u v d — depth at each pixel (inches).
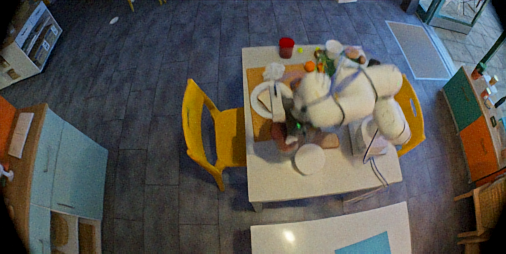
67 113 78.71
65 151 45.39
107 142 72.29
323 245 31.57
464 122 62.78
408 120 43.64
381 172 36.24
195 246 57.51
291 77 45.40
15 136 34.49
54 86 86.56
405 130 22.59
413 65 83.61
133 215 61.17
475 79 57.59
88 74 87.58
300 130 23.78
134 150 70.83
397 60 84.90
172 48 90.22
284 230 33.05
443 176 62.00
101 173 61.15
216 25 95.13
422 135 37.90
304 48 48.83
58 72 90.73
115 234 58.01
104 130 74.46
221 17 97.52
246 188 64.98
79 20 110.61
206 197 64.00
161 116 76.16
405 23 96.42
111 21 103.38
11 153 32.44
